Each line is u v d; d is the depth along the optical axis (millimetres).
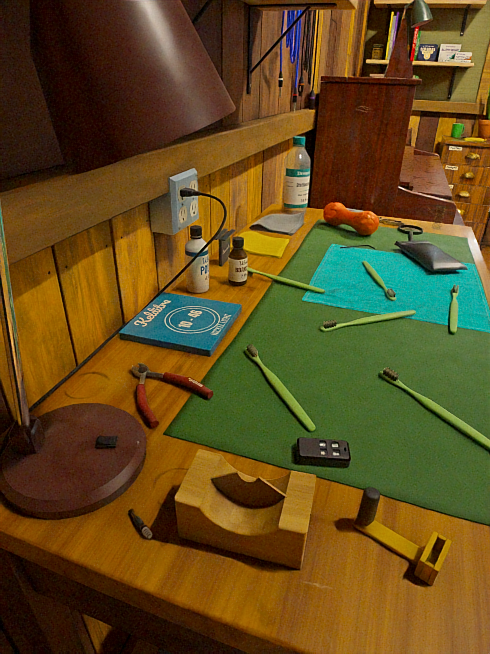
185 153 780
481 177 3090
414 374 593
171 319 692
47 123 524
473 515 398
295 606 328
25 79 480
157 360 614
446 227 1205
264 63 1220
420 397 539
